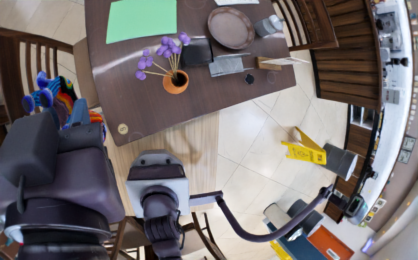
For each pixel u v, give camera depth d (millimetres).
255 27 442
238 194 1637
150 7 332
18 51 147
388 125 1336
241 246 2132
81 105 95
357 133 2020
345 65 994
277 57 513
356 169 2110
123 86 393
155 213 351
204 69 451
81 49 498
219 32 423
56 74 389
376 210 1495
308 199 2446
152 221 307
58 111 105
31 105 71
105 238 58
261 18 450
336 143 2287
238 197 1652
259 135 1499
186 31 401
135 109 422
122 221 765
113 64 364
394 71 892
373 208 1606
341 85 1165
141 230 913
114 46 347
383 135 1507
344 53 934
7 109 139
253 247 2324
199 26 406
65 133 64
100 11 284
